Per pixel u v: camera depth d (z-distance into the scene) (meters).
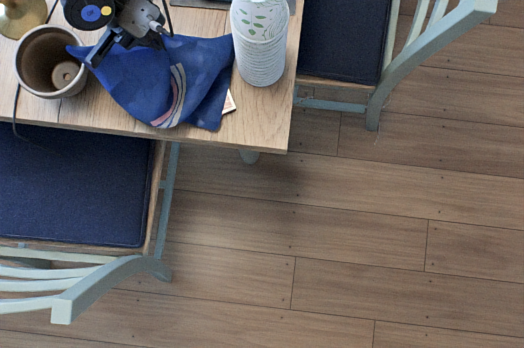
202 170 1.843
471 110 1.865
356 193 1.835
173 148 1.653
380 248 1.816
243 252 1.815
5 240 1.362
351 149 1.851
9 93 1.093
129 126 1.086
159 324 1.790
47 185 1.341
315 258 1.813
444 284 1.804
